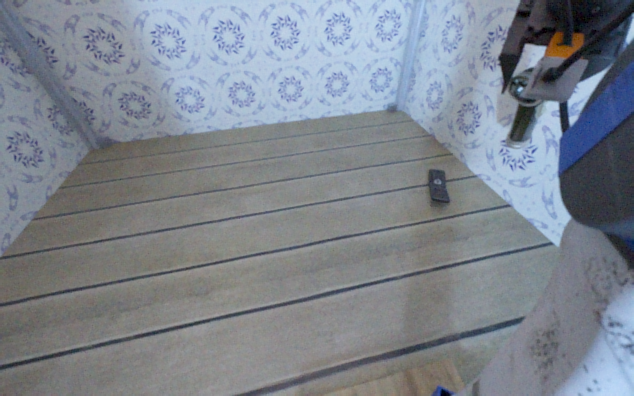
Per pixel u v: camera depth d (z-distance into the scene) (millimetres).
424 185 637
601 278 77
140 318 411
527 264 465
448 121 733
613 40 246
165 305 426
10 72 592
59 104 707
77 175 706
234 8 675
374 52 826
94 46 664
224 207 597
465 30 622
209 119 852
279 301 426
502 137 571
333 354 366
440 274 455
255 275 463
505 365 131
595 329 79
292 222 556
